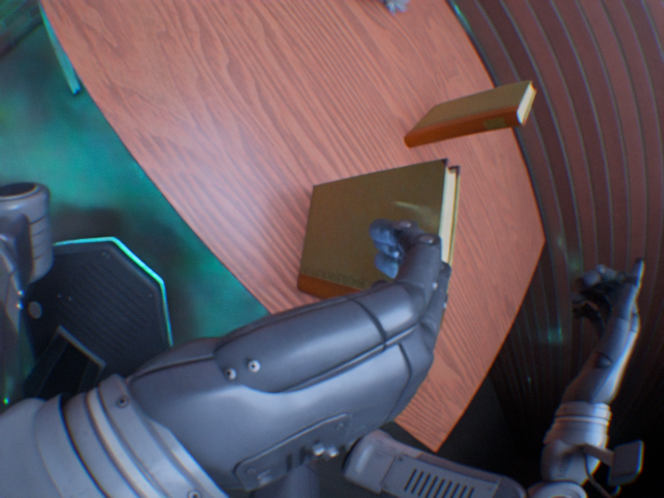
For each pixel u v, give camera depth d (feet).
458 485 0.590
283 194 1.278
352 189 1.097
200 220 1.091
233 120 1.125
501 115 1.122
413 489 0.642
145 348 2.369
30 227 0.560
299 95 1.278
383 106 1.558
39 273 0.627
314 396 0.259
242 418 0.219
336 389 0.270
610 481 0.246
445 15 1.914
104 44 0.749
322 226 1.233
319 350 0.255
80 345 1.968
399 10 1.599
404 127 1.654
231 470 0.209
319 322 0.267
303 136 1.308
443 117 1.520
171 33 0.910
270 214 1.252
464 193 2.020
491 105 1.256
